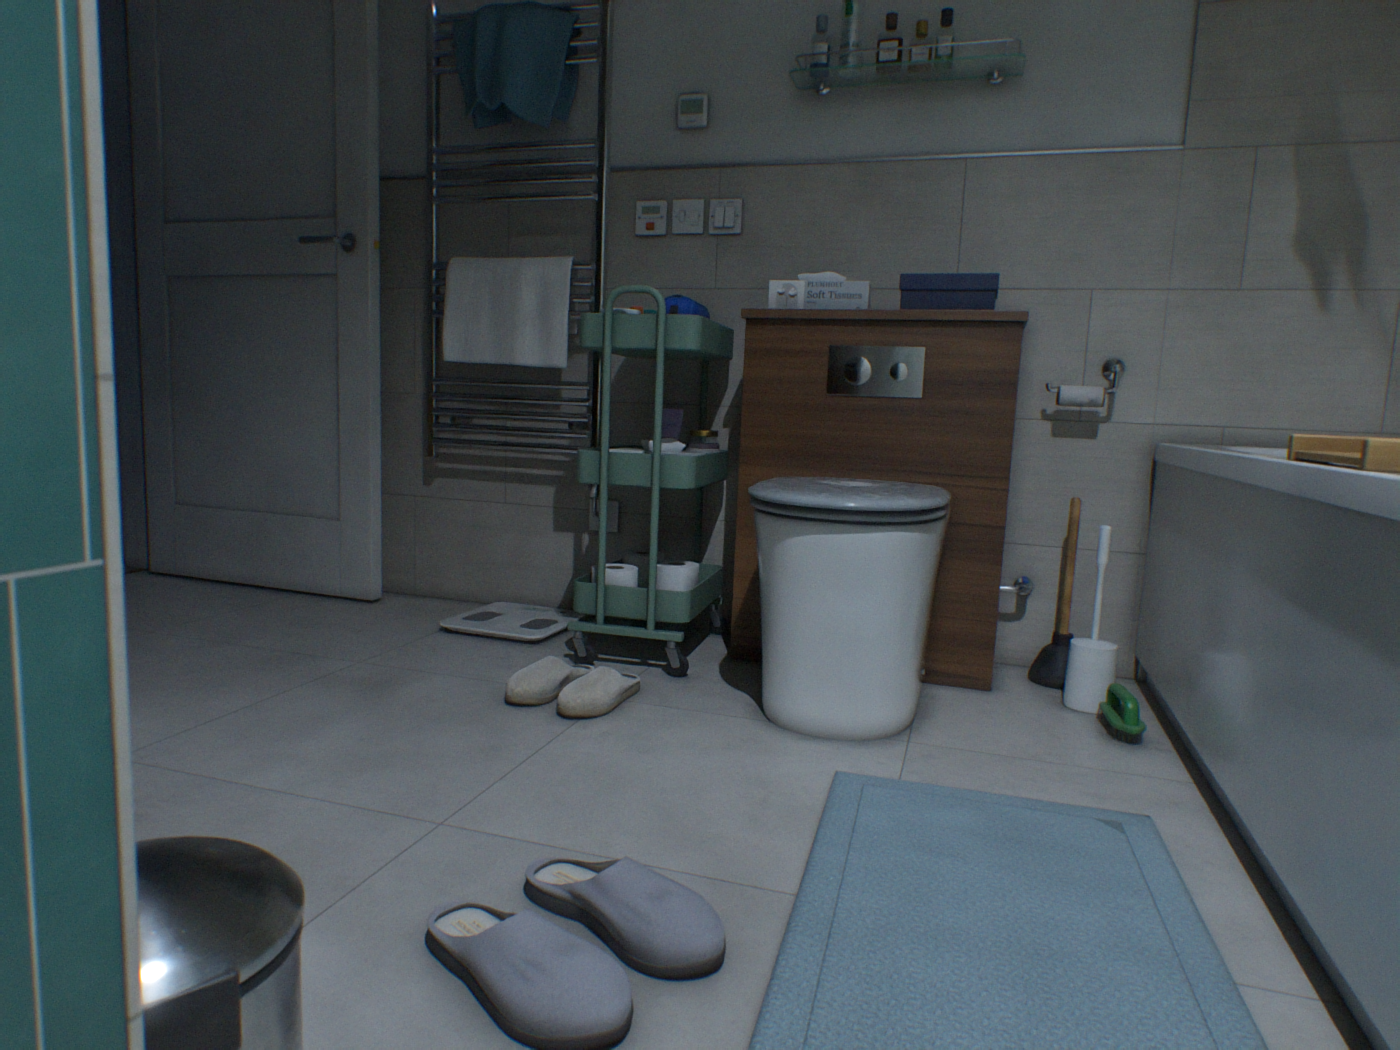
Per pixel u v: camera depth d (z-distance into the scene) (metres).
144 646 2.065
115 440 0.394
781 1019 0.878
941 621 2.003
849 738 1.653
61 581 0.378
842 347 1.995
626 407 2.434
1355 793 0.904
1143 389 2.054
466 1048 0.834
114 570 0.399
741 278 2.300
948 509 1.701
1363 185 1.885
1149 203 2.007
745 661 2.146
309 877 1.116
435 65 2.393
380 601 2.607
